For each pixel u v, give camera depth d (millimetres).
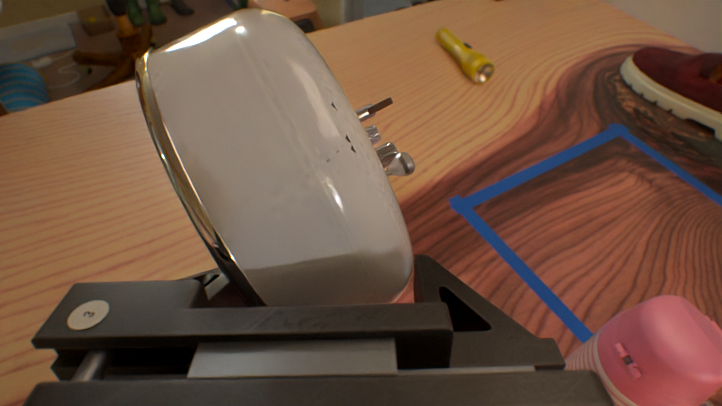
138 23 2651
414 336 83
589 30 887
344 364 79
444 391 71
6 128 654
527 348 106
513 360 103
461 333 111
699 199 575
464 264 502
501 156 626
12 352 424
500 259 507
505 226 540
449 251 514
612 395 285
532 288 482
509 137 654
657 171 610
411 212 553
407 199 568
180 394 72
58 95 2202
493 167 610
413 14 920
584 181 594
